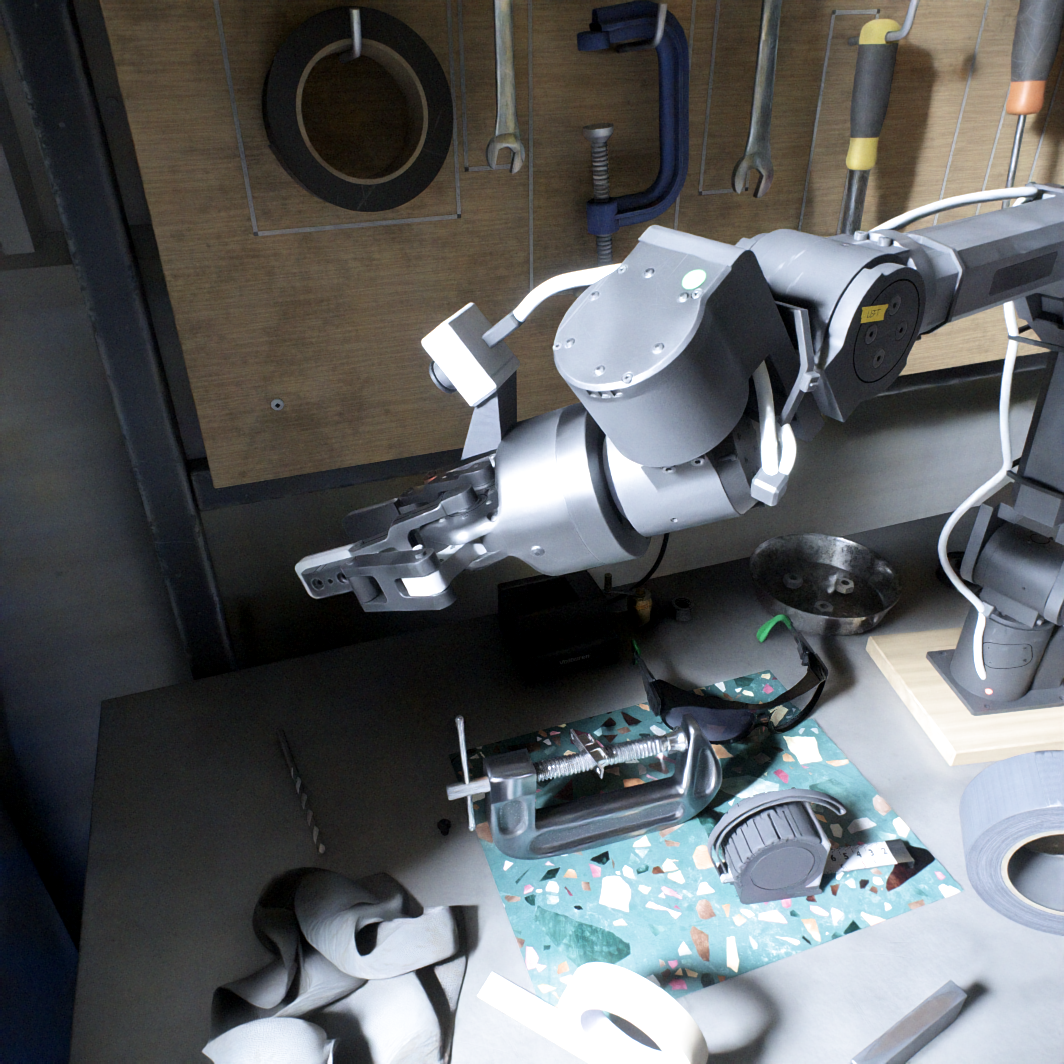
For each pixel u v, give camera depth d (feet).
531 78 2.011
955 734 2.366
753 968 1.867
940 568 3.053
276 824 2.202
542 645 2.608
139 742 2.444
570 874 2.067
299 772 2.346
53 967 2.725
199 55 1.775
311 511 3.059
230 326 2.071
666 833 2.164
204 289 2.009
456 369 1.207
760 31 2.014
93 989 1.844
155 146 1.831
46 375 2.538
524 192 2.143
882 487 3.986
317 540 3.127
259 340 2.110
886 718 2.500
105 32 2.215
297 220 2.000
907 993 1.823
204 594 2.536
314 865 2.099
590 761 1.950
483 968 1.876
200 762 2.379
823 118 2.311
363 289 2.132
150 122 1.806
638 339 0.983
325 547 3.153
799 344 1.080
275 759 2.386
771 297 1.035
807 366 1.076
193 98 1.810
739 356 1.047
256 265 2.020
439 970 1.867
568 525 1.200
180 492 2.351
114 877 2.075
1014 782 1.850
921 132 2.433
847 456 3.809
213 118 1.840
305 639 3.332
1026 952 1.898
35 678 3.030
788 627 2.656
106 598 2.965
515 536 1.236
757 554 2.997
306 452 2.302
